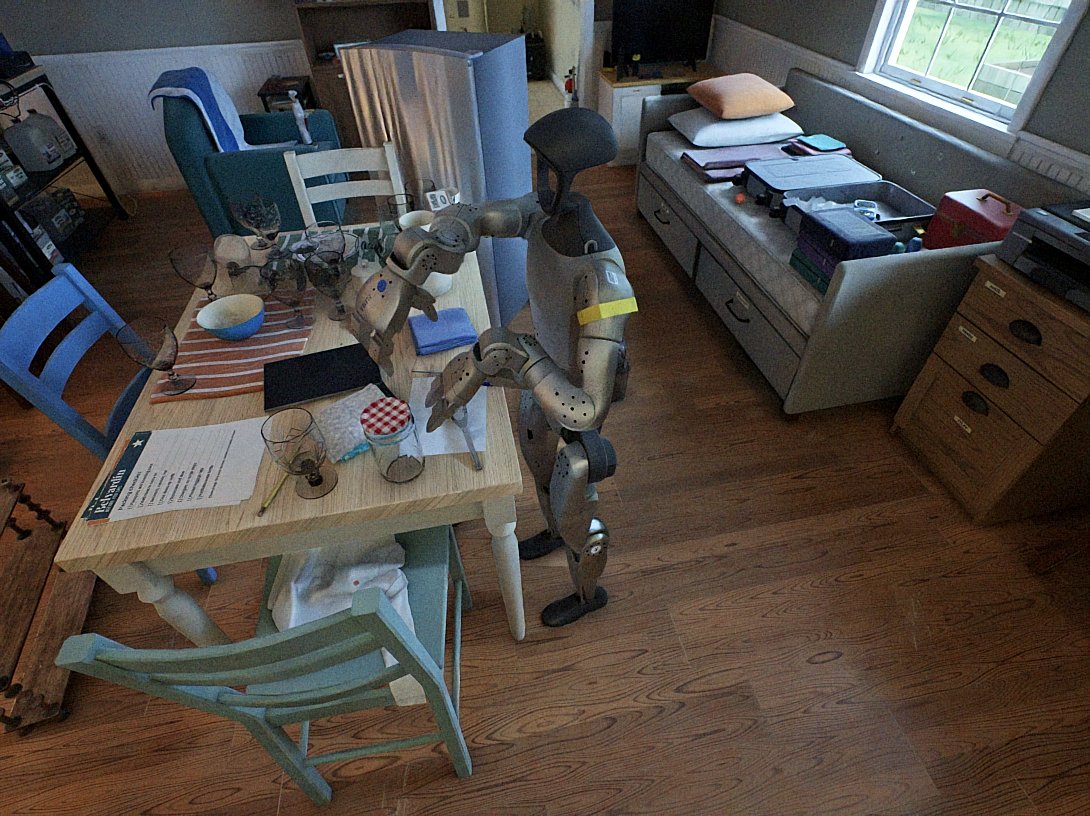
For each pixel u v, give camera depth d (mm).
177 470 1043
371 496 990
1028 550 1726
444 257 777
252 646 649
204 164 2808
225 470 1041
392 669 908
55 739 1393
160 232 3515
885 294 1773
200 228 3546
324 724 1405
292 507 976
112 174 3890
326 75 3467
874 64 2684
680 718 1398
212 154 2813
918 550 1734
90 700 1459
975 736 1355
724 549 1751
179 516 967
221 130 2941
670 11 3719
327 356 1277
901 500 1876
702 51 3928
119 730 1405
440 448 1072
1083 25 1779
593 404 831
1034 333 1476
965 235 1900
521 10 6229
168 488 1012
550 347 1014
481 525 1837
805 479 1950
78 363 2531
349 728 1397
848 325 1836
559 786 1297
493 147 2051
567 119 778
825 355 1915
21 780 1329
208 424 1135
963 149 2153
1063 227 1409
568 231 895
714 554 1739
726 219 2385
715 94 2797
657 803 1269
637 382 2352
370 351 808
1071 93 1842
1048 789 1273
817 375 1980
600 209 3631
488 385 1200
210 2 3377
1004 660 1485
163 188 4007
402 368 1256
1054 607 1590
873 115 2566
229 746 1373
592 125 783
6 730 1364
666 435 2121
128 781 1323
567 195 828
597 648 1531
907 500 1875
